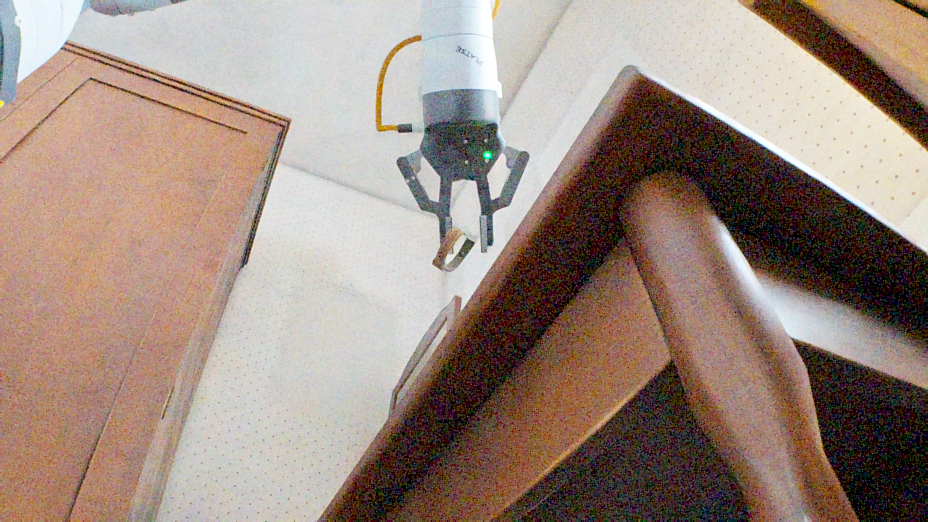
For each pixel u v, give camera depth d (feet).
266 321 5.873
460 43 1.705
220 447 4.633
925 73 0.464
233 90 7.210
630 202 0.829
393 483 1.399
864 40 0.551
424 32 1.764
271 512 4.421
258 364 5.444
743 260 0.692
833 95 2.562
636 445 1.324
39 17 0.910
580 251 0.922
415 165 1.834
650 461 1.382
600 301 0.897
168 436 3.346
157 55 6.815
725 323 0.596
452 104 1.727
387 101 7.425
